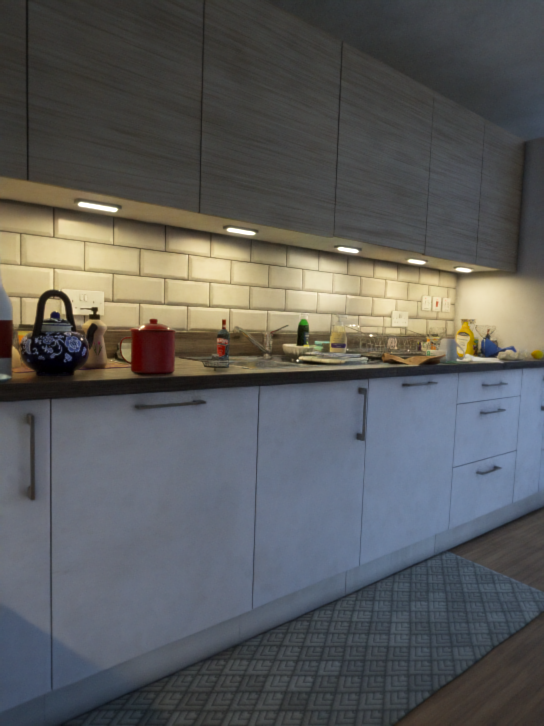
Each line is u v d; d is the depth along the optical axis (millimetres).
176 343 1975
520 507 2837
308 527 1696
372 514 1906
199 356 1997
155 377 1275
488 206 2630
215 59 1564
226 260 2103
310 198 1856
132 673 1402
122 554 1283
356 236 2026
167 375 1324
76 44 1308
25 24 1231
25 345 1177
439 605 1899
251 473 1524
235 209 1656
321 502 1726
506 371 2466
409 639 1685
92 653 1255
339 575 1915
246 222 1705
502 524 2718
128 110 1408
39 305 1187
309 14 2154
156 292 1914
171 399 1333
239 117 1636
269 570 1603
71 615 1214
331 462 1740
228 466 1468
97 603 1253
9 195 1516
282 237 2094
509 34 2248
